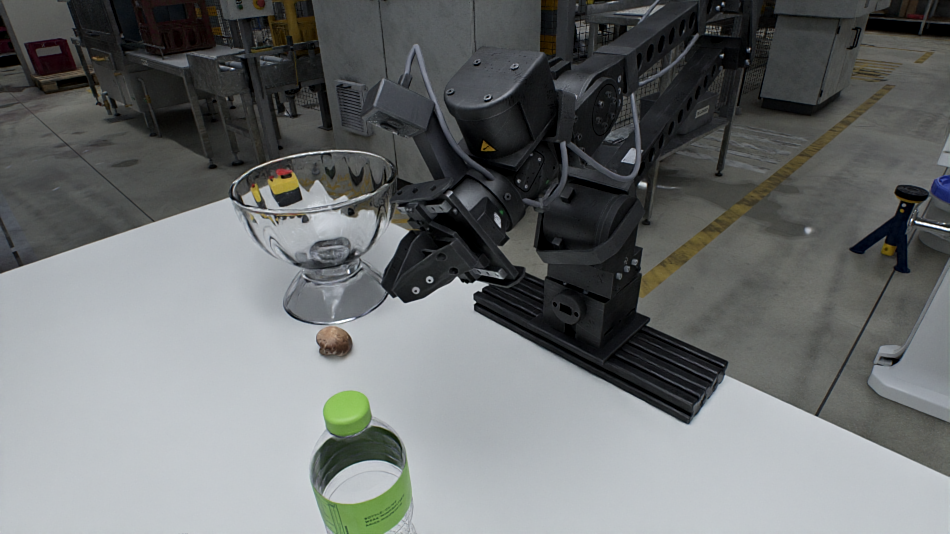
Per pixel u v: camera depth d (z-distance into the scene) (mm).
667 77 2176
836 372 1622
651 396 585
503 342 694
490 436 560
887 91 4680
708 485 499
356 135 2988
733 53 699
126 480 523
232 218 1056
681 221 2550
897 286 2014
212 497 505
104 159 3694
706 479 505
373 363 667
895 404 1498
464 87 374
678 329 1836
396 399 612
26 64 6234
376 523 340
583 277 595
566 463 527
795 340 1762
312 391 627
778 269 2149
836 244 2311
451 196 354
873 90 4719
